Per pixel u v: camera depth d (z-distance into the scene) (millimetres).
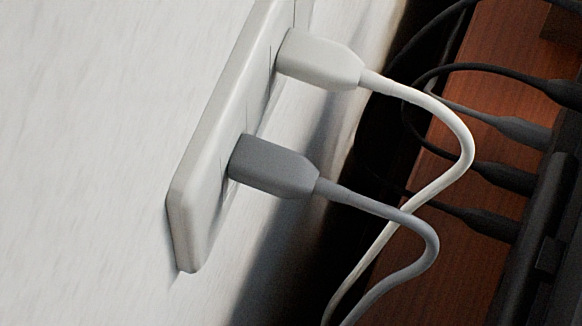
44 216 303
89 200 335
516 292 697
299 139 687
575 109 772
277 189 458
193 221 438
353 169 1082
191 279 523
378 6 823
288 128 633
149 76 349
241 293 685
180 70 380
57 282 334
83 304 368
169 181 419
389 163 1541
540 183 816
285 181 457
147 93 353
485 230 849
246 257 654
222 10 404
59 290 339
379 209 458
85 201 332
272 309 862
